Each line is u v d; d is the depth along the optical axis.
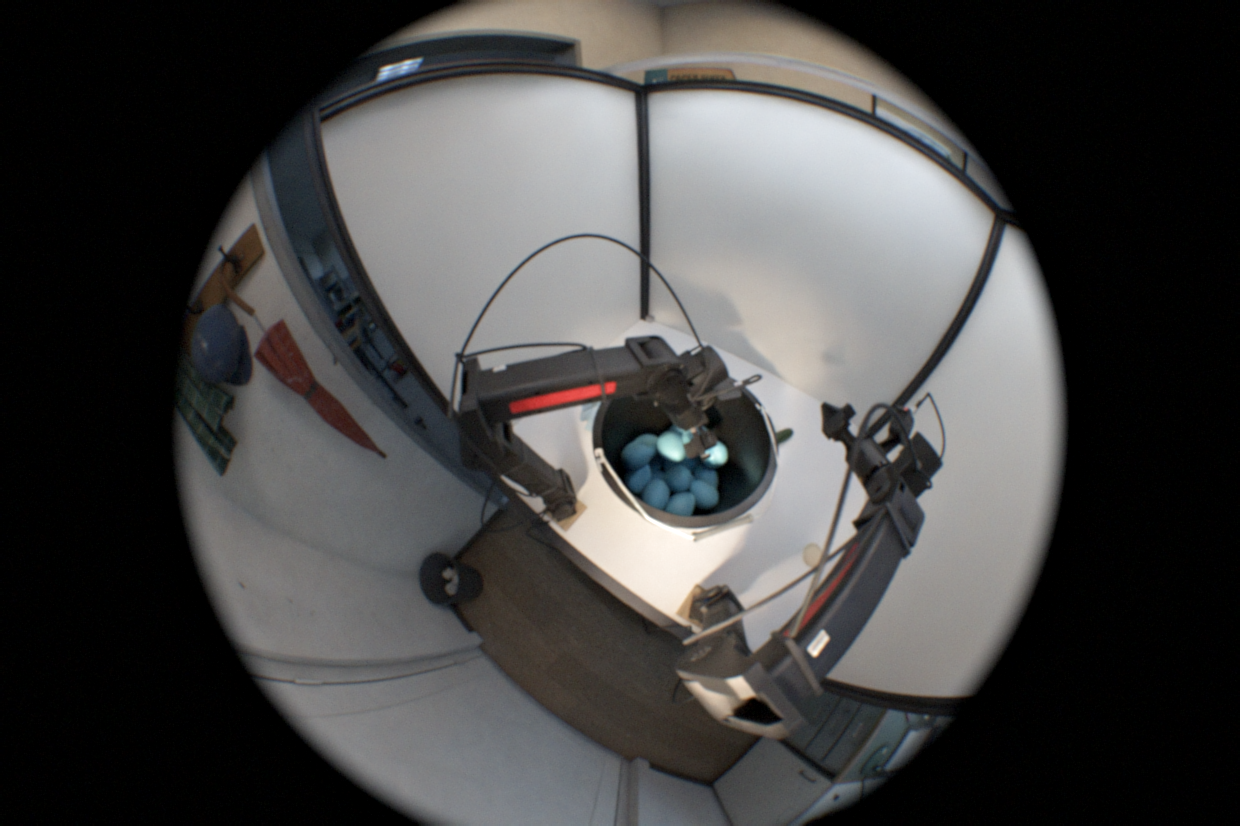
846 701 0.302
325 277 1.751
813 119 0.175
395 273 0.290
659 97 0.324
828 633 0.100
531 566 1.226
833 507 0.550
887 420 0.562
